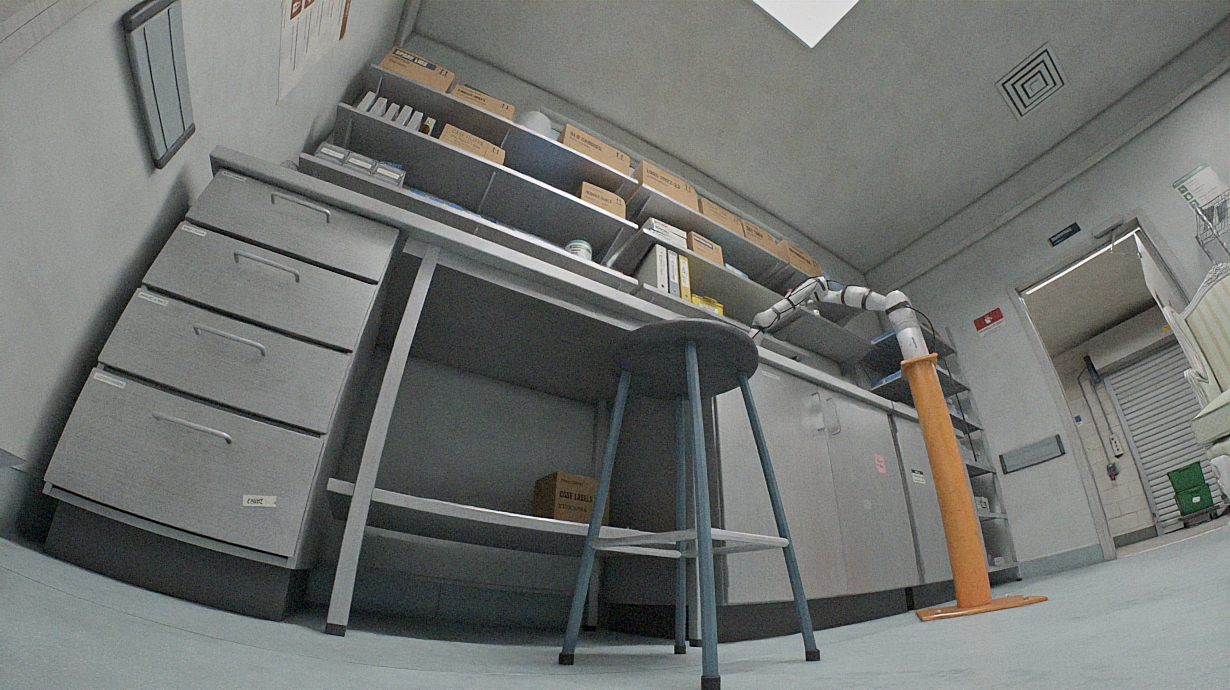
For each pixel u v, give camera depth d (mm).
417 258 1067
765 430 1398
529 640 999
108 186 566
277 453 701
